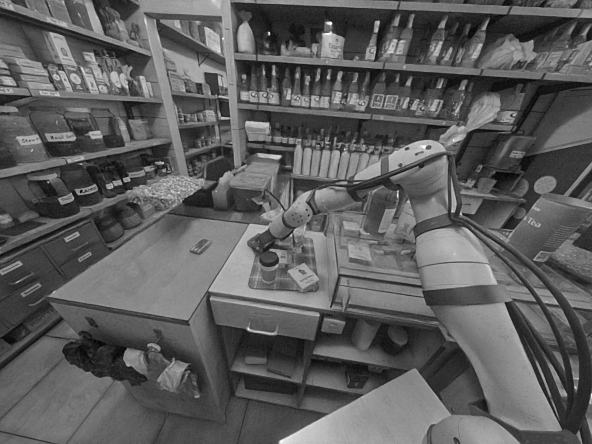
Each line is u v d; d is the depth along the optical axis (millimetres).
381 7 1191
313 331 632
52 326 1324
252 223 992
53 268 1274
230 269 705
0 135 1039
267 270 608
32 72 1084
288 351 965
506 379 228
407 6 1176
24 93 1054
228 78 1475
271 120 1949
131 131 1892
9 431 914
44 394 1034
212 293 620
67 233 1328
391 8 1188
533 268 216
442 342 544
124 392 1064
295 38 1496
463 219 292
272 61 1391
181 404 914
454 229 306
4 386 1050
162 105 2006
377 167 403
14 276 1103
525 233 566
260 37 1640
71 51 1448
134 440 918
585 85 1307
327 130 1930
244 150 1855
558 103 1565
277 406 1059
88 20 1303
